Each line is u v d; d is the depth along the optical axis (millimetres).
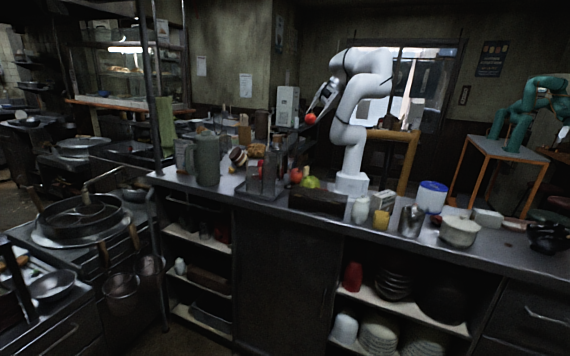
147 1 3305
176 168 1422
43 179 3189
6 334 906
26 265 1211
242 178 1392
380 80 969
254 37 3611
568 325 789
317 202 1036
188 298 1837
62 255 1217
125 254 1352
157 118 1307
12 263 866
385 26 4064
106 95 2559
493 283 899
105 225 1370
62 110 3456
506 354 925
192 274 1516
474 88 3864
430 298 1015
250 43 3661
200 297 1851
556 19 3319
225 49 3839
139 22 1113
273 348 1433
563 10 3271
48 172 3256
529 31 3449
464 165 4222
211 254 1692
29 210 3050
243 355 1596
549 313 829
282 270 1230
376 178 4737
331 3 3985
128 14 2312
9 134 3157
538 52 3477
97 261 1213
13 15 3069
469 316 1025
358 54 1056
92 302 1130
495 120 3041
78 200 1571
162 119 1320
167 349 1605
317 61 4625
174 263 1676
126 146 2740
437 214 1114
